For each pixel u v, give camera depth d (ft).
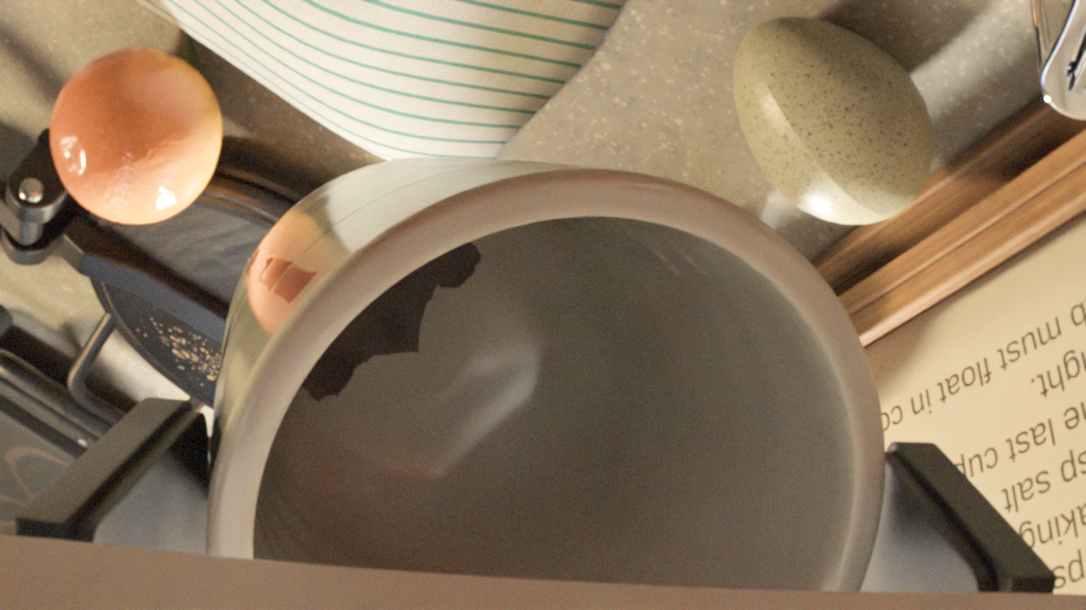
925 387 1.295
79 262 1.677
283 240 0.470
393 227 0.323
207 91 1.422
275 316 0.340
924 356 1.310
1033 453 1.120
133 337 1.899
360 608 0.186
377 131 1.405
